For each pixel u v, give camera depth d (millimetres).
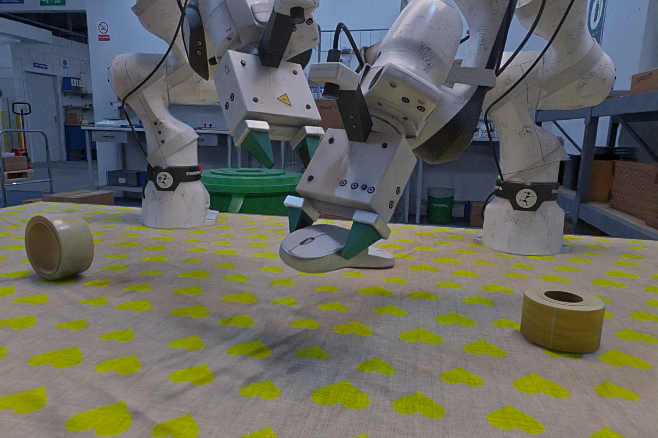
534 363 494
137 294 664
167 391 425
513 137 922
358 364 481
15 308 606
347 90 476
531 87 891
